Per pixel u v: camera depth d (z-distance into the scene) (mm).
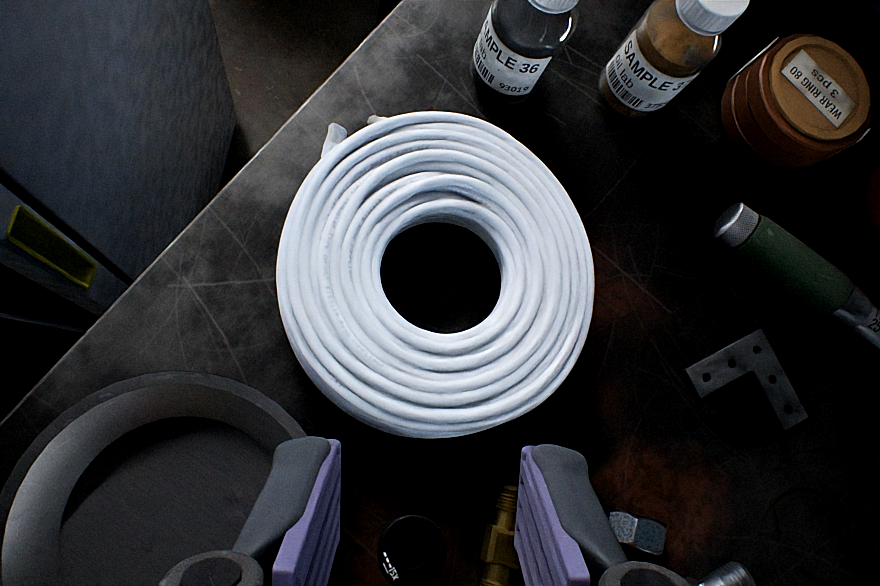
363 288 340
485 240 390
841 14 463
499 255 370
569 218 367
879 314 429
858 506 424
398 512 372
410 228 407
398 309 396
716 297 435
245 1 1387
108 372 360
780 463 420
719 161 457
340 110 415
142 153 816
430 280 403
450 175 358
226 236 386
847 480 426
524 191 362
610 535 118
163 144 890
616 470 400
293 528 114
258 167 398
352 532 366
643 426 408
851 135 423
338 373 327
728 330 432
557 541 115
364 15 1430
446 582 369
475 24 444
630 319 421
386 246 364
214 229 386
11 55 492
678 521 400
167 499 340
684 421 414
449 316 400
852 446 431
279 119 1348
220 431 351
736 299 438
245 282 383
